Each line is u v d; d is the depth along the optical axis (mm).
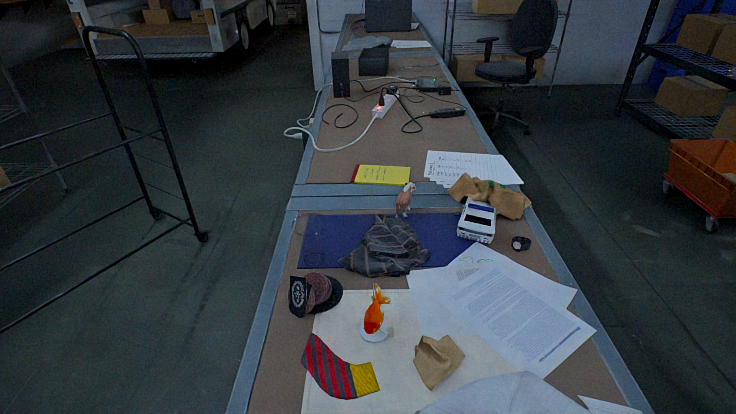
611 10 4564
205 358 1859
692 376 1727
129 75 5881
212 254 2475
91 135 4064
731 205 2403
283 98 4869
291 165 3423
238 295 2184
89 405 1682
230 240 2586
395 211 1261
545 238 1134
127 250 2527
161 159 3577
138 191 3125
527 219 1211
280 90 5130
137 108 4697
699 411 1601
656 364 1779
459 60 4467
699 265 2293
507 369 794
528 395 746
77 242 2607
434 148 1626
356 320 902
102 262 2437
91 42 5405
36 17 6951
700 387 1685
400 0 3464
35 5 6934
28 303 2171
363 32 3637
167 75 5833
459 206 1277
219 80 5562
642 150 3501
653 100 3979
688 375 1731
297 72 5803
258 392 767
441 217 1221
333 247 1115
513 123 4064
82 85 5518
